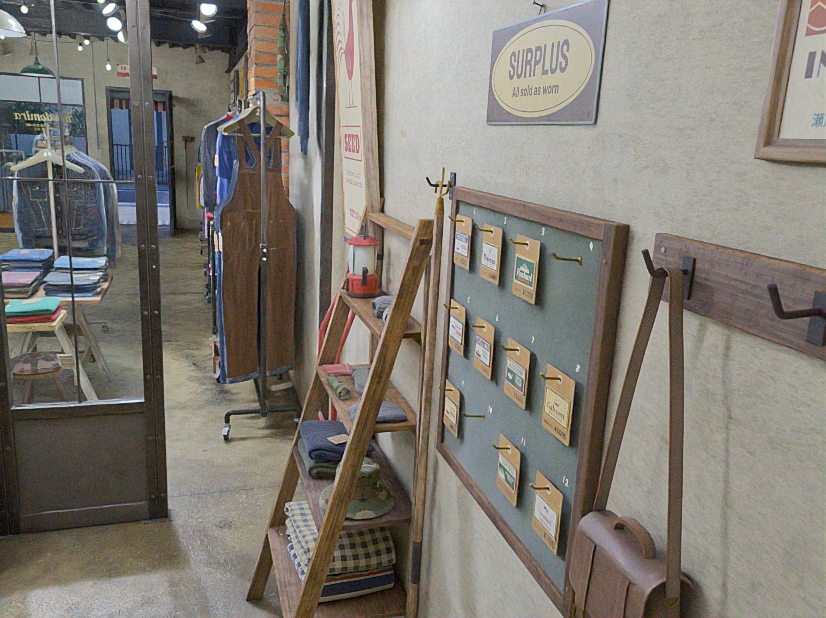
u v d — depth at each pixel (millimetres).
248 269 3967
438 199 1773
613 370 1128
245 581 2775
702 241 914
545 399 1277
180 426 4163
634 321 1071
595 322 1123
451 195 1799
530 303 1362
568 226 1197
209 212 5578
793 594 798
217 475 3602
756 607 851
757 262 806
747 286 822
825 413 751
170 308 6806
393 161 2332
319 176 3701
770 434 823
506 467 1447
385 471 2400
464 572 1791
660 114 1001
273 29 4598
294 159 4590
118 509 3111
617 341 1115
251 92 4989
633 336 1074
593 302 1146
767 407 826
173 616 2560
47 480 3002
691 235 944
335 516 2013
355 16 2325
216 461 3752
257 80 4658
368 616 2160
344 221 2847
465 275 1686
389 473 2388
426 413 1920
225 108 11777
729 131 874
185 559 2896
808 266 751
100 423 3009
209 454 3827
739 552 875
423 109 2018
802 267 748
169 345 5670
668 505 907
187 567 2844
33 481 2985
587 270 1161
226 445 3946
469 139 1689
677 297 896
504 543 1550
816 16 741
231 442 3986
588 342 1164
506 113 1474
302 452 2430
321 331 2962
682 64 954
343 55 2560
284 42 3959
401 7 2203
